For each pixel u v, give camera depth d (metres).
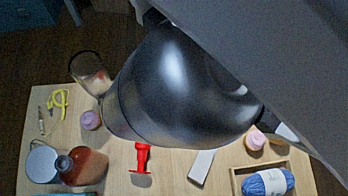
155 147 0.543
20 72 1.464
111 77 1.496
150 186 0.497
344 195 1.197
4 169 1.133
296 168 0.536
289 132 0.087
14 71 1.464
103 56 1.574
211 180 0.513
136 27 1.727
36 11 1.509
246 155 0.547
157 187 0.497
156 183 0.502
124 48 1.620
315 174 1.264
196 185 0.506
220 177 0.518
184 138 0.083
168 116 0.078
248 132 0.545
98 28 1.701
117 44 1.634
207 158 0.528
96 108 0.579
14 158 1.175
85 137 0.539
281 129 0.091
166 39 0.080
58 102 0.578
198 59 0.078
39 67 1.495
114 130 0.192
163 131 0.086
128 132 0.140
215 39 0.050
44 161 0.401
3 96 1.361
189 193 0.496
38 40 1.613
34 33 1.647
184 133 0.081
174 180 0.508
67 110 0.569
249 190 0.448
